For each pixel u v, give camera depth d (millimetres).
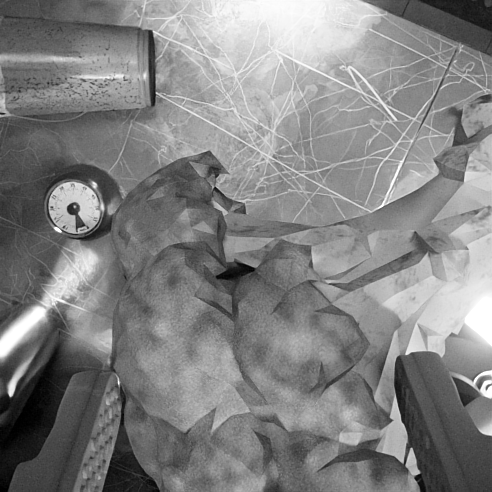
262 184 566
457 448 132
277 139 557
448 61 538
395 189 564
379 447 178
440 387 152
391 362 191
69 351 608
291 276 158
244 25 535
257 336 152
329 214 571
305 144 557
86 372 168
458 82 542
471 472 126
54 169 568
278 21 534
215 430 159
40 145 563
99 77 482
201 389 158
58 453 139
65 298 596
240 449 156
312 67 542
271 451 161
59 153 564
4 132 561
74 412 152
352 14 531
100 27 490
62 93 485
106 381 164
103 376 166
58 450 140
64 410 154
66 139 561
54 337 585
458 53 536
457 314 197
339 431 154
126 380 166
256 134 556
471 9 1364
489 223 191
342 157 559
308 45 537
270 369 151
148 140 559
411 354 167
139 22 536
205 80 546
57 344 601
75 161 565
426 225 196
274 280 160
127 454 633
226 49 540
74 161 565
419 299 181
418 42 535
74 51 476
